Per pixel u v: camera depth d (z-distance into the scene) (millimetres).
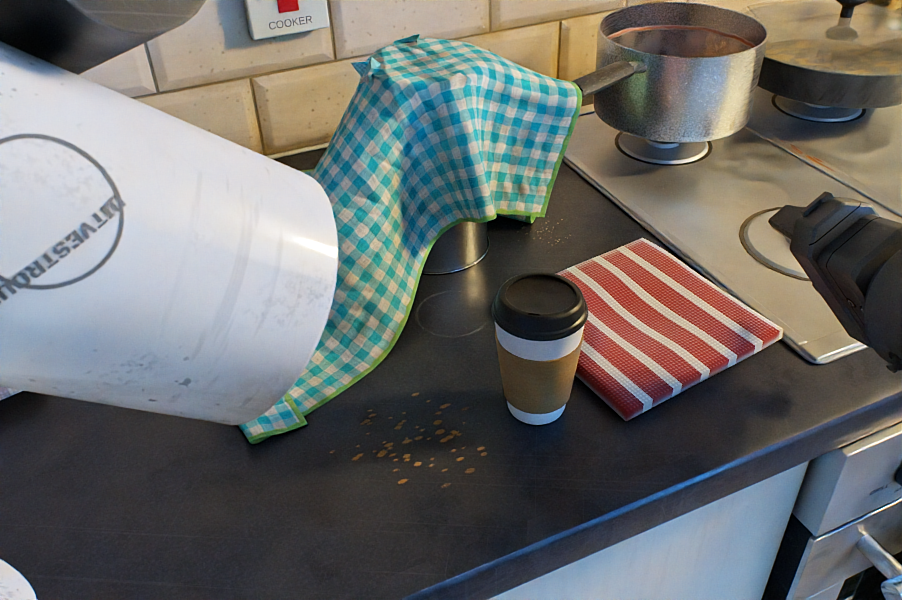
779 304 697
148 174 150
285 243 169
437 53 691
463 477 557
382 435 591
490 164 715
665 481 549
